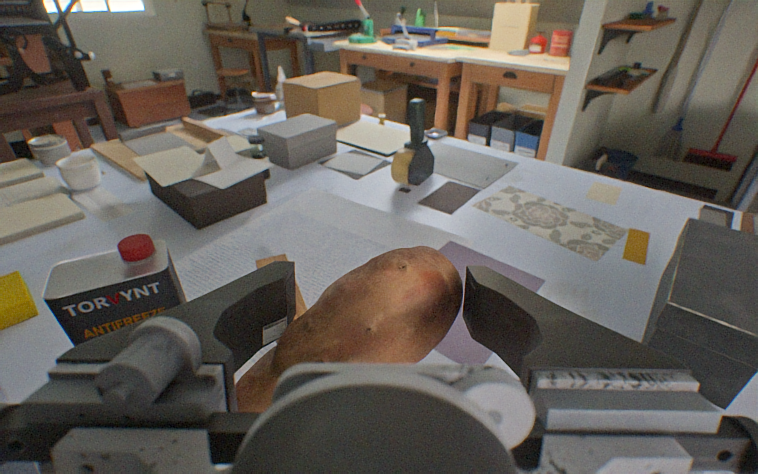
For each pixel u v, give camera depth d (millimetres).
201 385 92
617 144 2997
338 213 882
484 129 2800
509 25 2739
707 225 617
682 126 2695
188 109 4209
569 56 2657
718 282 497
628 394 93
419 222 854
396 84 3558
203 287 663
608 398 91
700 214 894
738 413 479
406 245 777
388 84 3615
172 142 1215
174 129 1328
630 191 998
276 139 1050
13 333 572
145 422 86
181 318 117
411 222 853
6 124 1858
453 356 545
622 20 2135
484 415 70
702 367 476
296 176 1048
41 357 536
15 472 1174
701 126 2630
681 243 579
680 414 87
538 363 100
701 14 2401
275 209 893
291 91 1353
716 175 2690
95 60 3800
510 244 786
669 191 2859
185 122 1334
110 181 1007
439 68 2777
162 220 846
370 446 53
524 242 793
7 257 727
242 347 136
